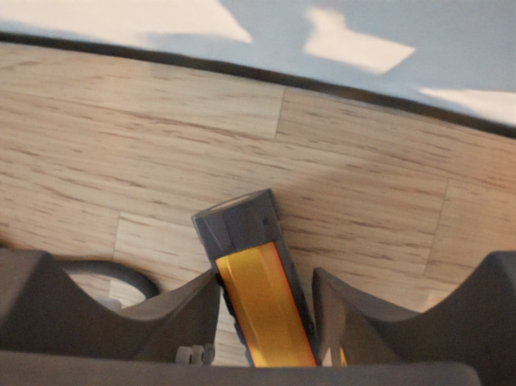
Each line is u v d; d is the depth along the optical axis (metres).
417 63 0.102
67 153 0.157
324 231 0.153
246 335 0.133
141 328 0.064
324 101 0.147
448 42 0.081
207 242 0.119
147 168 0.155
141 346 0.063
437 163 0.146
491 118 0.145
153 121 0.153
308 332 0.133
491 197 0.146
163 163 0.155
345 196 0.150
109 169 0.157
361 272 0.153
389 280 0.153
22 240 0.164
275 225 0.128
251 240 0.118
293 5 0.082
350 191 0.150
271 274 0.127
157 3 0.096
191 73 0.150
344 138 0.148
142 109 0.153
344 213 0.151
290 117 0.148
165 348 0.075
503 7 0.059
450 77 0.107
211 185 0.154
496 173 0.144
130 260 0.161
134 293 0.162
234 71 0.172
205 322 0.116
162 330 0.073
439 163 0.146
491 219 0.147
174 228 0.157
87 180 0.158
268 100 0.148
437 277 0.151
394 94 0.148
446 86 0.117
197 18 0.104
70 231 0.161
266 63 0.144
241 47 0.127
